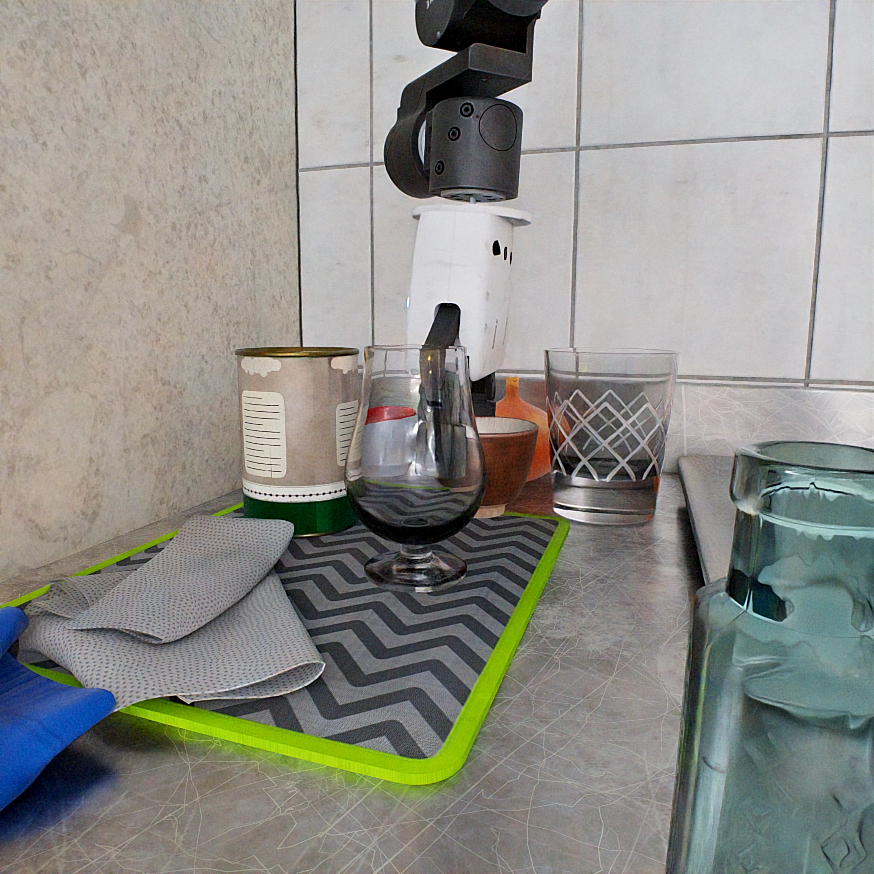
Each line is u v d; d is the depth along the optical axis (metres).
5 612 0.245
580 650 0.266
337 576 0.333
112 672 0.218
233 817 0.173
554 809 0.177
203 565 0.305
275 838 0.166
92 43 0.421
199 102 0.524
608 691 0.236
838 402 0.523
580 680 0.243
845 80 0.504
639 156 0.563
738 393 0.547
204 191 0.539
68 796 0.179
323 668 0.229
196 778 0.188
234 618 0.276
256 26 0.588
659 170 0.560
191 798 0.180
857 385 0.538
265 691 0.225
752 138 0.535
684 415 0.564
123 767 0.192
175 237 0.510
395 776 0.188
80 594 0.279
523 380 0.605
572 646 0.269
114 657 0.225
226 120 0.558
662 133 0.554
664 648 0.267
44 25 0.386
